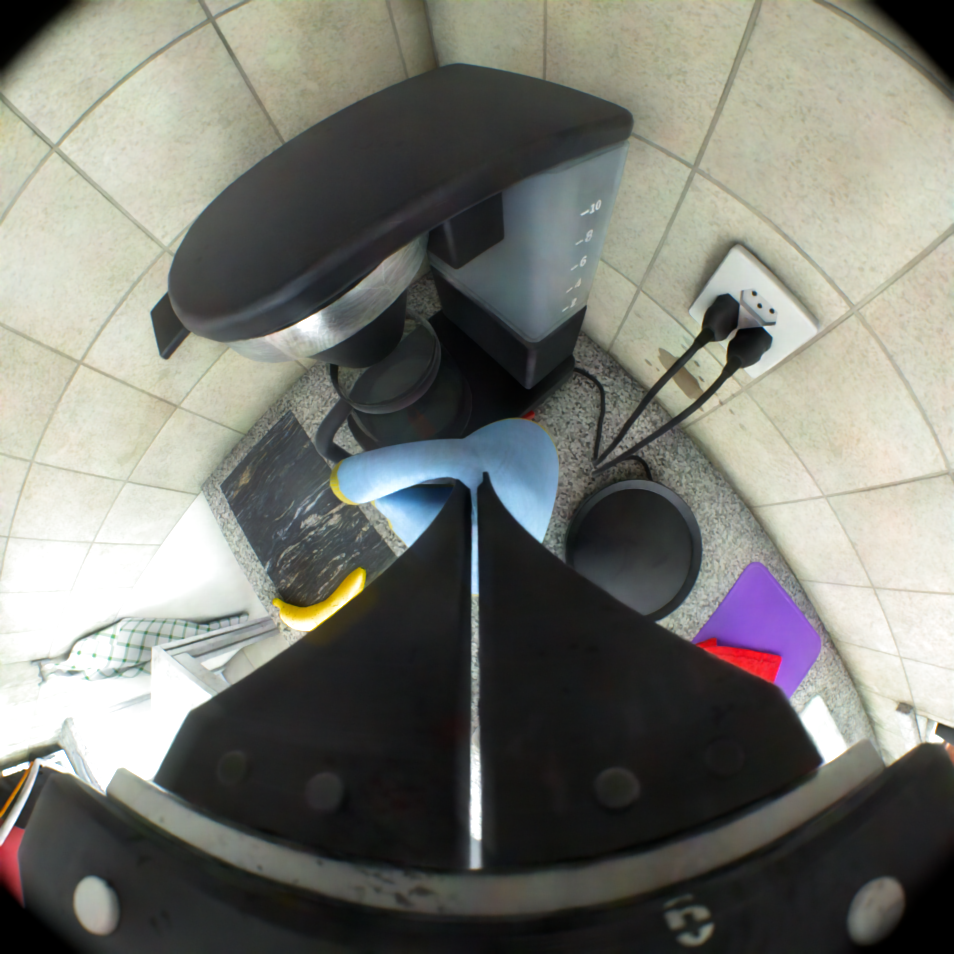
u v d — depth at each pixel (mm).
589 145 116
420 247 147
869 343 124
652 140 154
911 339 91
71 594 327
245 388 412
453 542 67
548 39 121
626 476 405
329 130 128
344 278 113
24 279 95
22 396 146
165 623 642
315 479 447
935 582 123
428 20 142
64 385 187
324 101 180
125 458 312
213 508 461
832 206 91
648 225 226
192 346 299
